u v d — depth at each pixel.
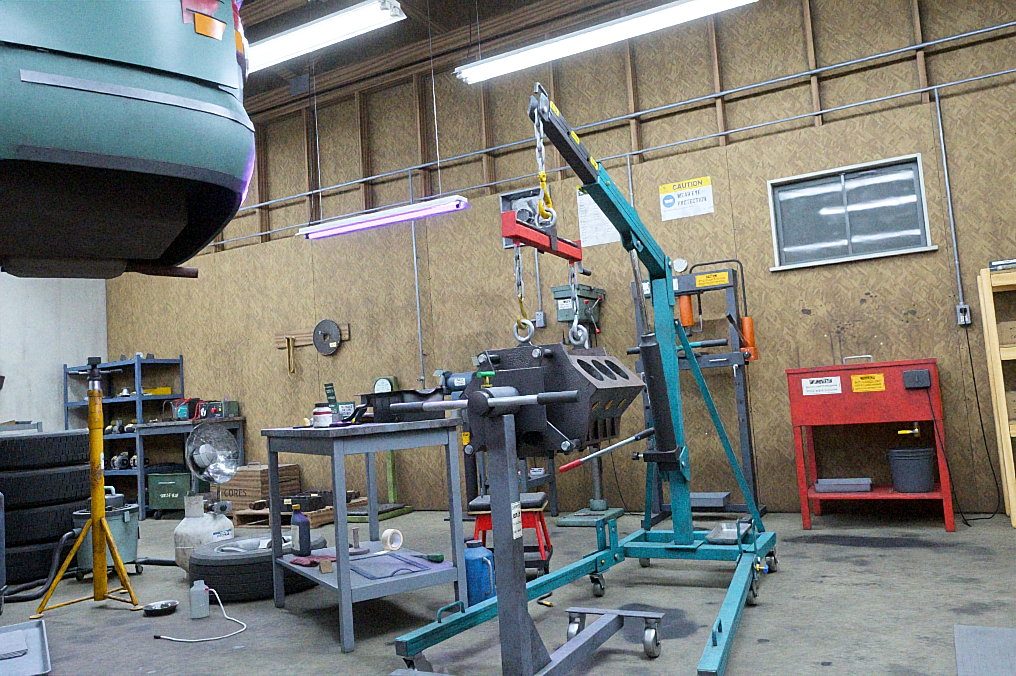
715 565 3.750
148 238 2.943
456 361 6.245
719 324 5.284
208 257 7.611
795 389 4.491
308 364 6.965
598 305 5.697
